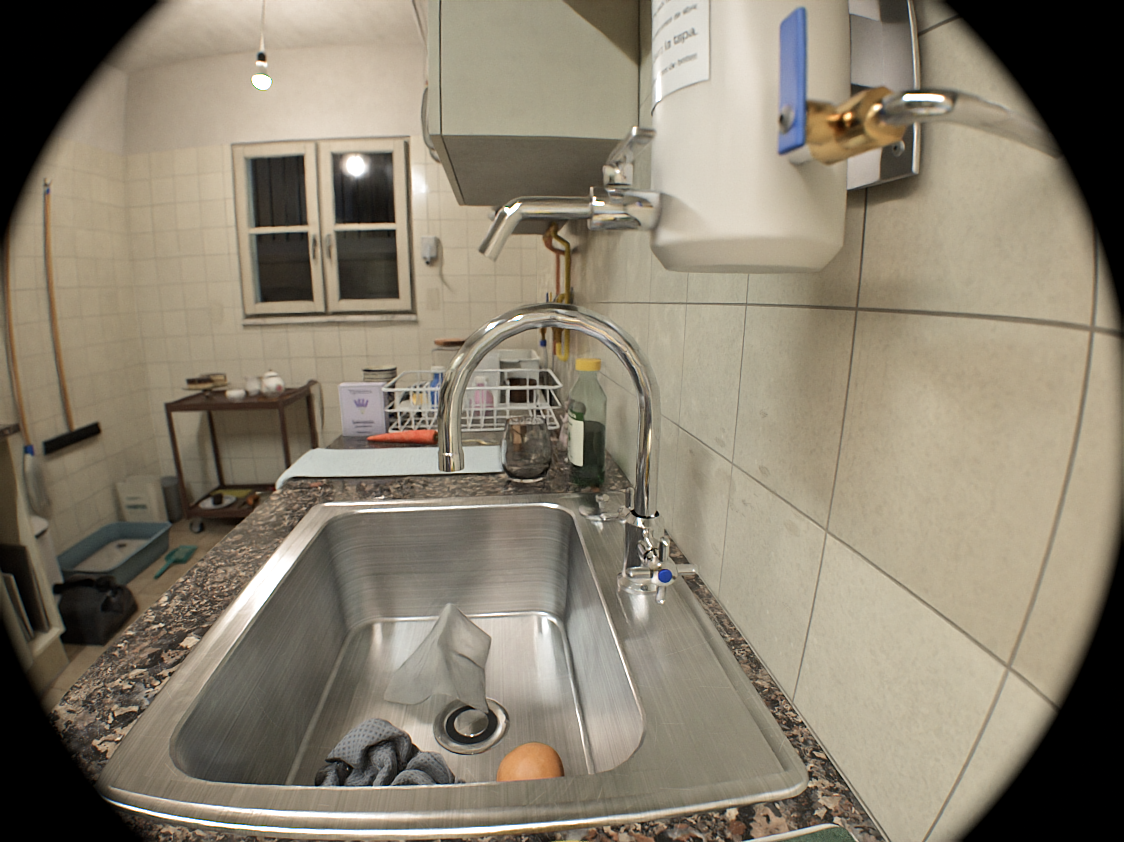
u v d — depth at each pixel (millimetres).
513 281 2862
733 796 293
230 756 392
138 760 296
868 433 294
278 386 2567
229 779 382
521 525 766
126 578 2058
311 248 2640
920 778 237
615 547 627
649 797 296
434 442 1071
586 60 717
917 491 255
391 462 935
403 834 270
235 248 2659
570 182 1044
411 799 294
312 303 2755
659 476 709
